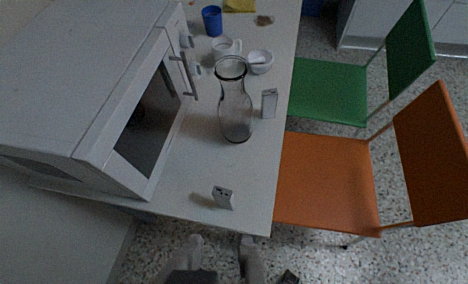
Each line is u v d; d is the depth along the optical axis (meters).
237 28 0.934
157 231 1.260
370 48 1.895
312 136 0.990
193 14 1.002
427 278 1.085
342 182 0.880
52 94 0.424
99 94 0.417
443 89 0.621
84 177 0.471
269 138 0.663
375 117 1.558
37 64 0.470
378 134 0.879
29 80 0.447
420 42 0.760
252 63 0.738
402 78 0.805
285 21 0.940
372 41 1.842
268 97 0.612
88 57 0.472
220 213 0.563
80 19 0.545
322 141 0.975
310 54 1.908
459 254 1.127
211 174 0.617
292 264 1.145
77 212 0.854
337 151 0.948
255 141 0.661
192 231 1.250
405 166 0.704
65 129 0.381
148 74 0.479
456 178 0.536
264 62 0.801
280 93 0.747
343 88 1.117
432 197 0.591
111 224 1.061
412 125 0.706
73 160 0.370
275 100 0.627
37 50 0.493
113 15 0.546
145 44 0.486
